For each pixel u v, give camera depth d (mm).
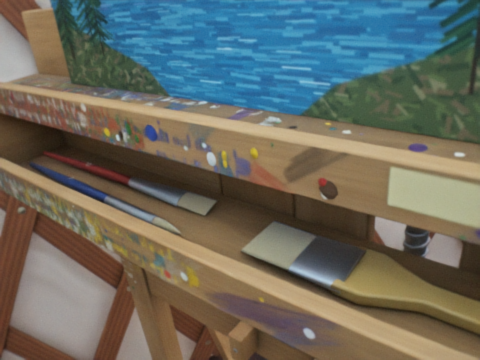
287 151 191
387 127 212
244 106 267
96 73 357
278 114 250
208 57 269
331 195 185
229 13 244
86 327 951
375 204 173
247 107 266
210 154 225
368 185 172
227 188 344
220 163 223
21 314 866
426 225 162
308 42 220
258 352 482
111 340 952
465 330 199
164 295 572
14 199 736
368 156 166
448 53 179
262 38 237
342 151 173
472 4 165
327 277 229
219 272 226
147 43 300
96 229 305
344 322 183
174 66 292
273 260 250
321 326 192
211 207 325
